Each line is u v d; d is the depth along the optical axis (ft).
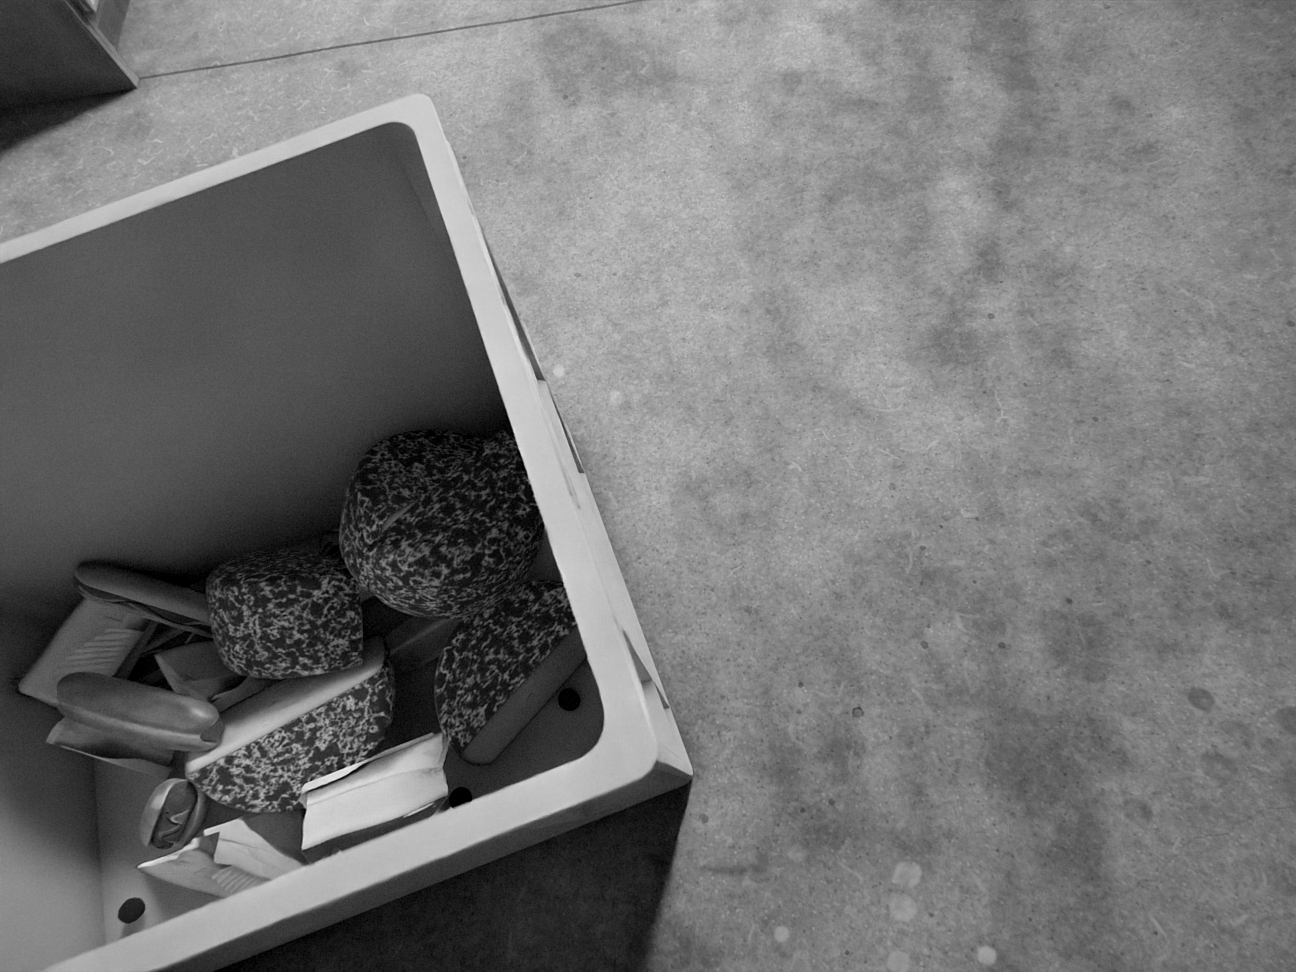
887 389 2.654
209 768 1.986
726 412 2.691
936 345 2.695
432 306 1.866
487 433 2.473
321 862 0.944
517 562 2.063
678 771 1.501
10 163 3.578
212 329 1.686
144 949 0.930
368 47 3.595
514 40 3.502
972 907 2.067
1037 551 2.394
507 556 2.004
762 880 2.146
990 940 2.035
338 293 1.723
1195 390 2.529
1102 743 2.177
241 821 2.066
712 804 2.233
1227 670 2.210
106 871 2.342
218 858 1.953
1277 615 2.249
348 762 2.122
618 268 2.970
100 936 2.258
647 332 2.848
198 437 1.991
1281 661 2.203
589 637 1.009
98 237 1.400
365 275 1.704
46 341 1.561
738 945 2.095
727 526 2.538
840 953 2.062
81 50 3.471
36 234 1.394
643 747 0.951
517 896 2.201
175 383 1.791
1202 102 2.949
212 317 1.657
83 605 2.361
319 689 2.147
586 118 3.276
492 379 2.220
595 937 2.141
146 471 2.039
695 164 3.116
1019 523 2.433
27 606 2.408
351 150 1.424
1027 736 2.205
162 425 1.903
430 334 1.953
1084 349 2.627
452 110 3.383
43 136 3.621
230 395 1.893
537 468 1.108
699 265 2.933
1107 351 2.615
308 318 1.758
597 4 3.528
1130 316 2.653
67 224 1.394
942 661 2.306
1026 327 2.682
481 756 2.179
